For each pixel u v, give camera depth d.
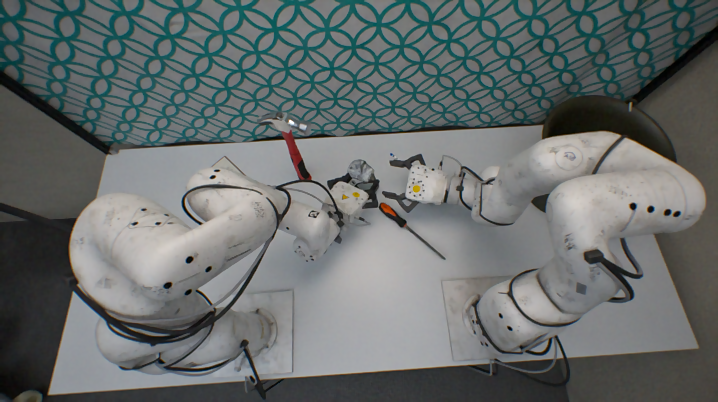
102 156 1.220
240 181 0.447
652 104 0.996
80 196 1.545
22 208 1.642
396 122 1.045
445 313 0.887
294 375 0.835
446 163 1.051
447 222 0.980
